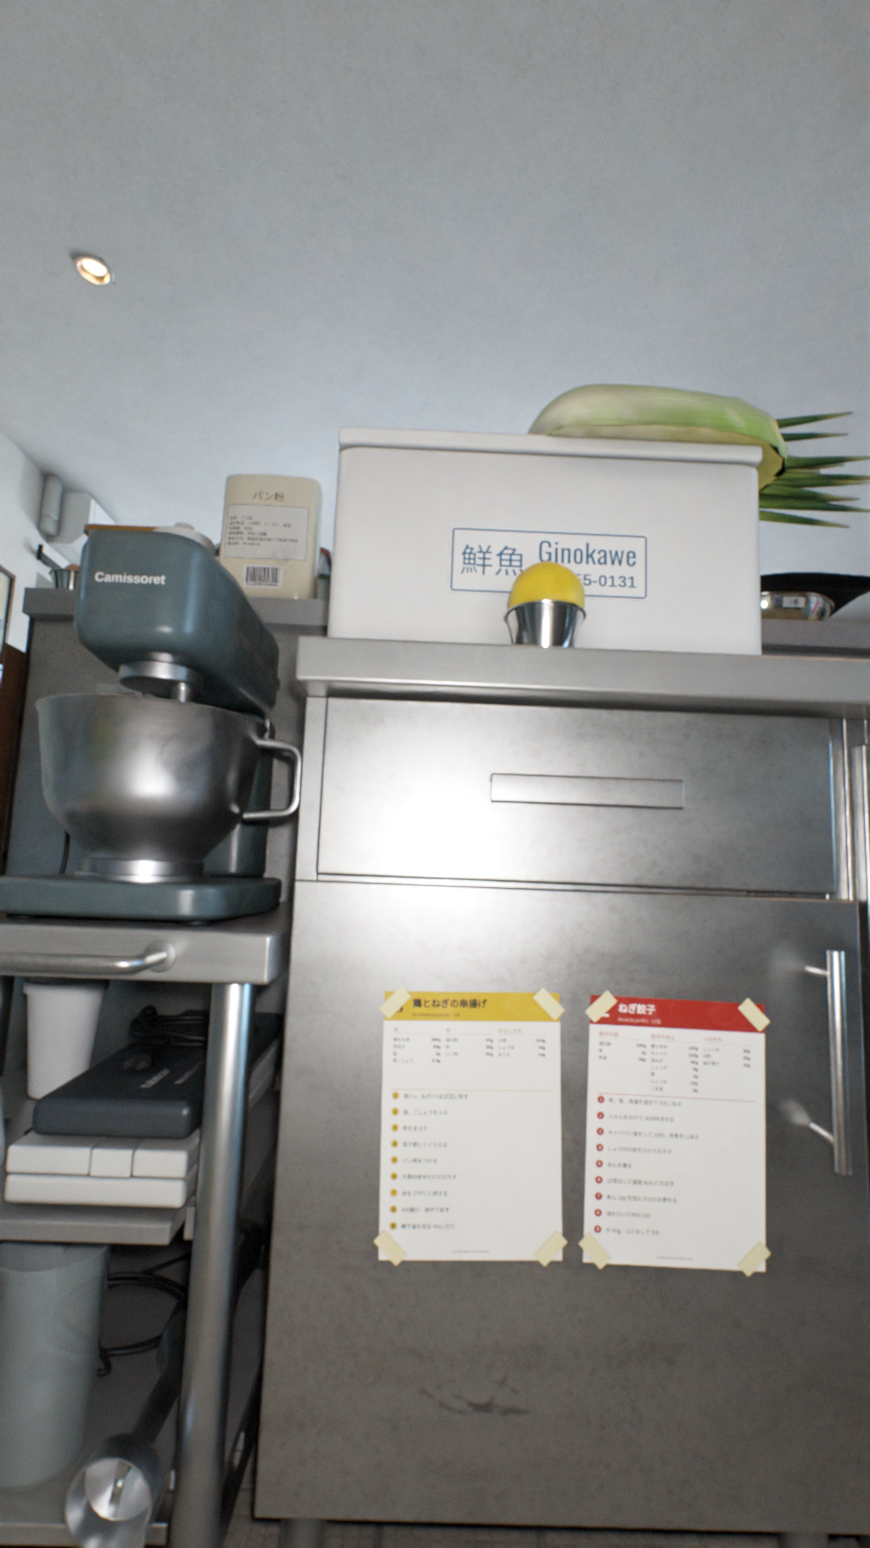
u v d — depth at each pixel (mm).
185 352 2600
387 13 1539
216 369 2684
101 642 622
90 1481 527
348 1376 543
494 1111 569
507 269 2185
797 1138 571
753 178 1871
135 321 2458
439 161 1858
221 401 2872
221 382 2757
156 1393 598
